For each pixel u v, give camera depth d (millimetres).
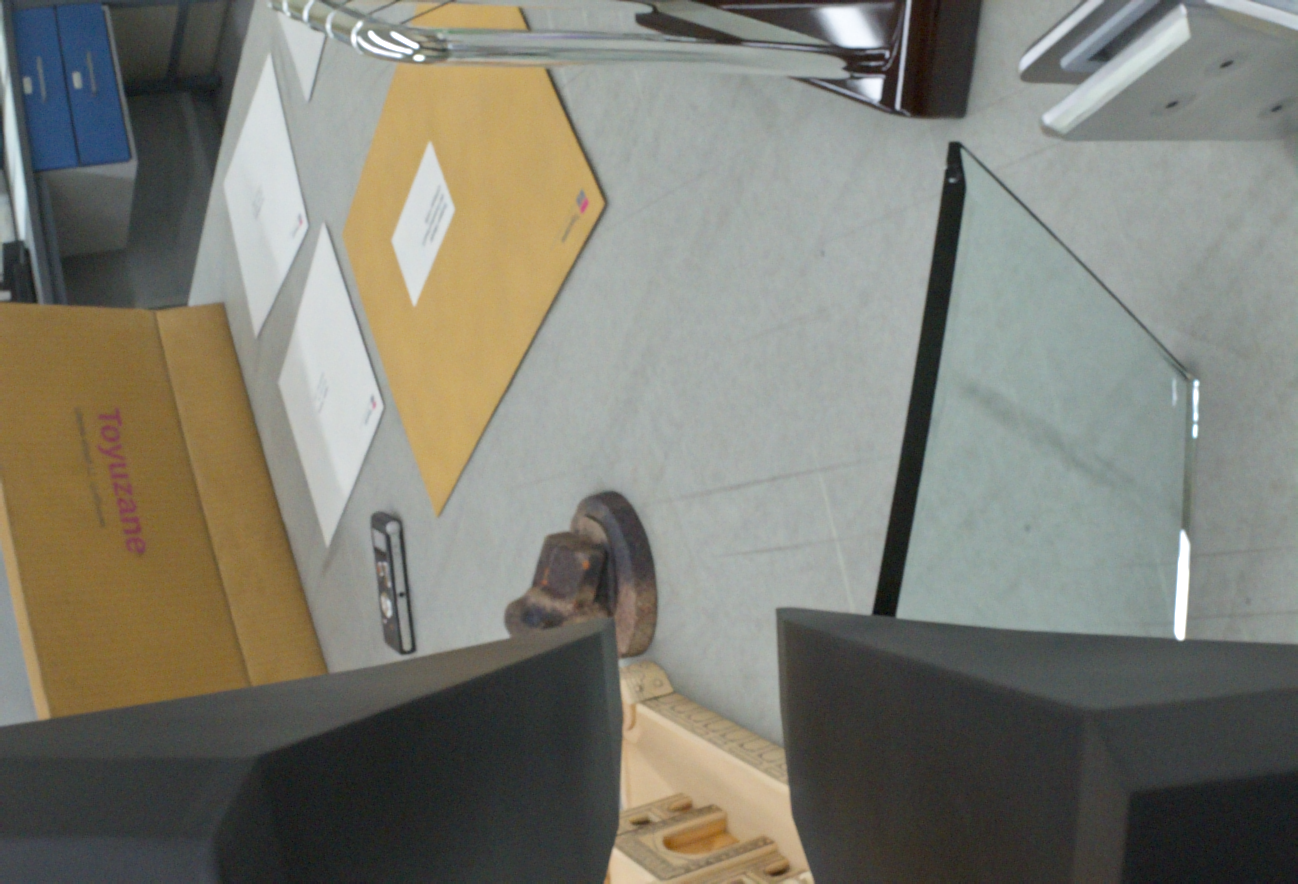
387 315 893
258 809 51
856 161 463
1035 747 55
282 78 1044
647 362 613
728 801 575
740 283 538
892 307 460
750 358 541
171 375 1274
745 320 540
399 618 956
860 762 87
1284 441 329
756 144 512
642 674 643
